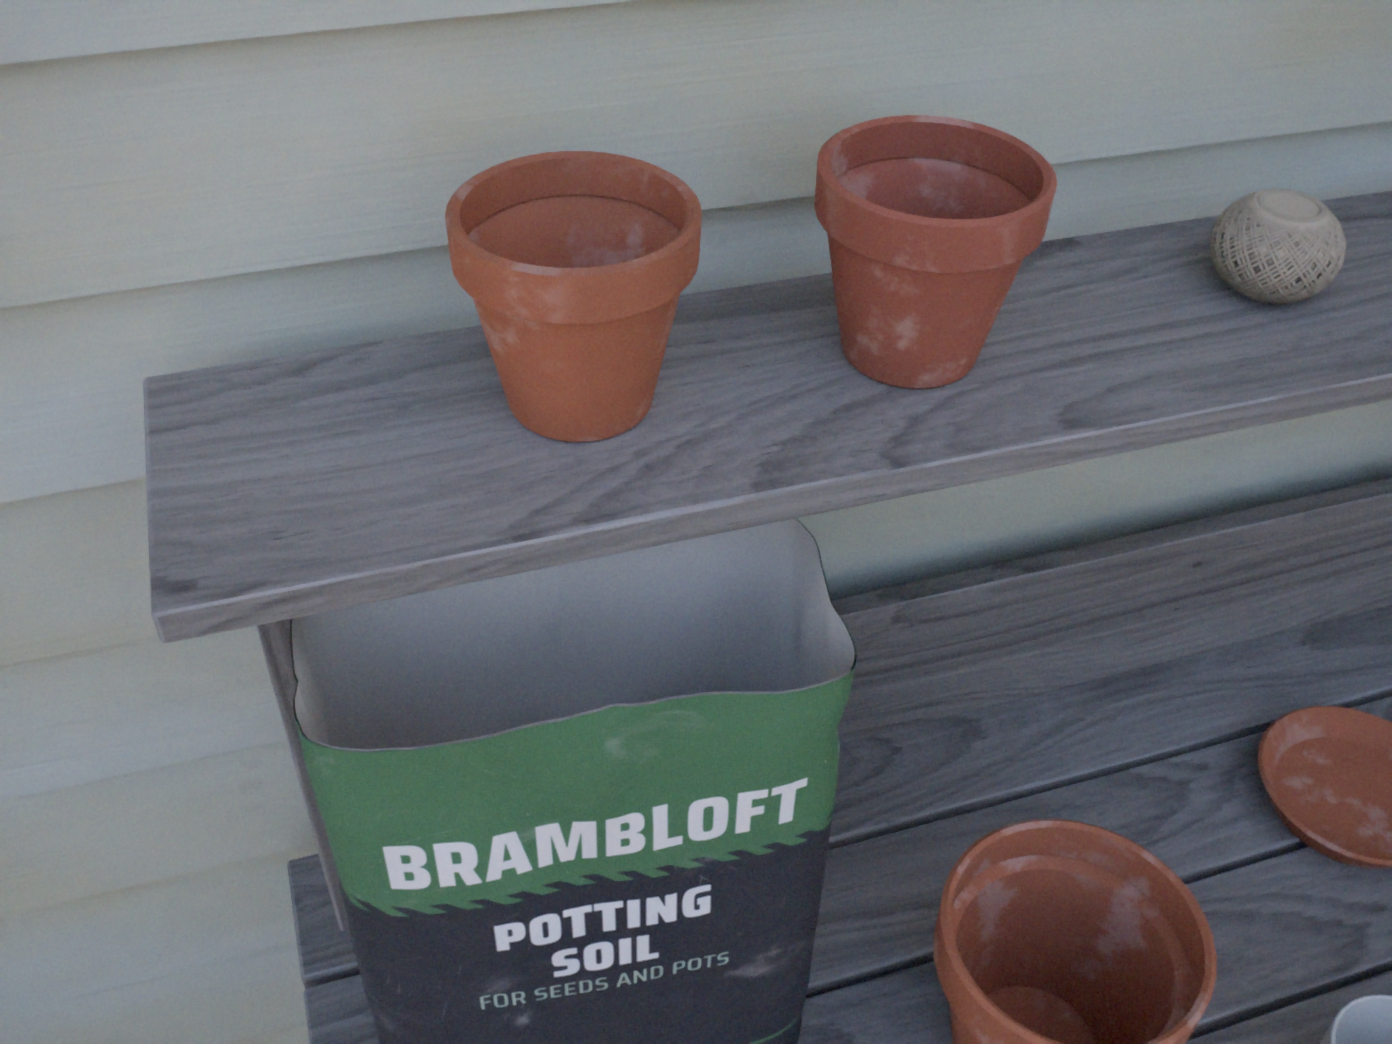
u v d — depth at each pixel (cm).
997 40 71.7
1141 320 71.3
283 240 65.7
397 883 60.2
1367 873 92.9
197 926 98.1
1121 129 77.4
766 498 59.9
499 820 58.6
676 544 66.0
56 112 59.1
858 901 90.3
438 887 60.5
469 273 55.7
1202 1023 84.3
